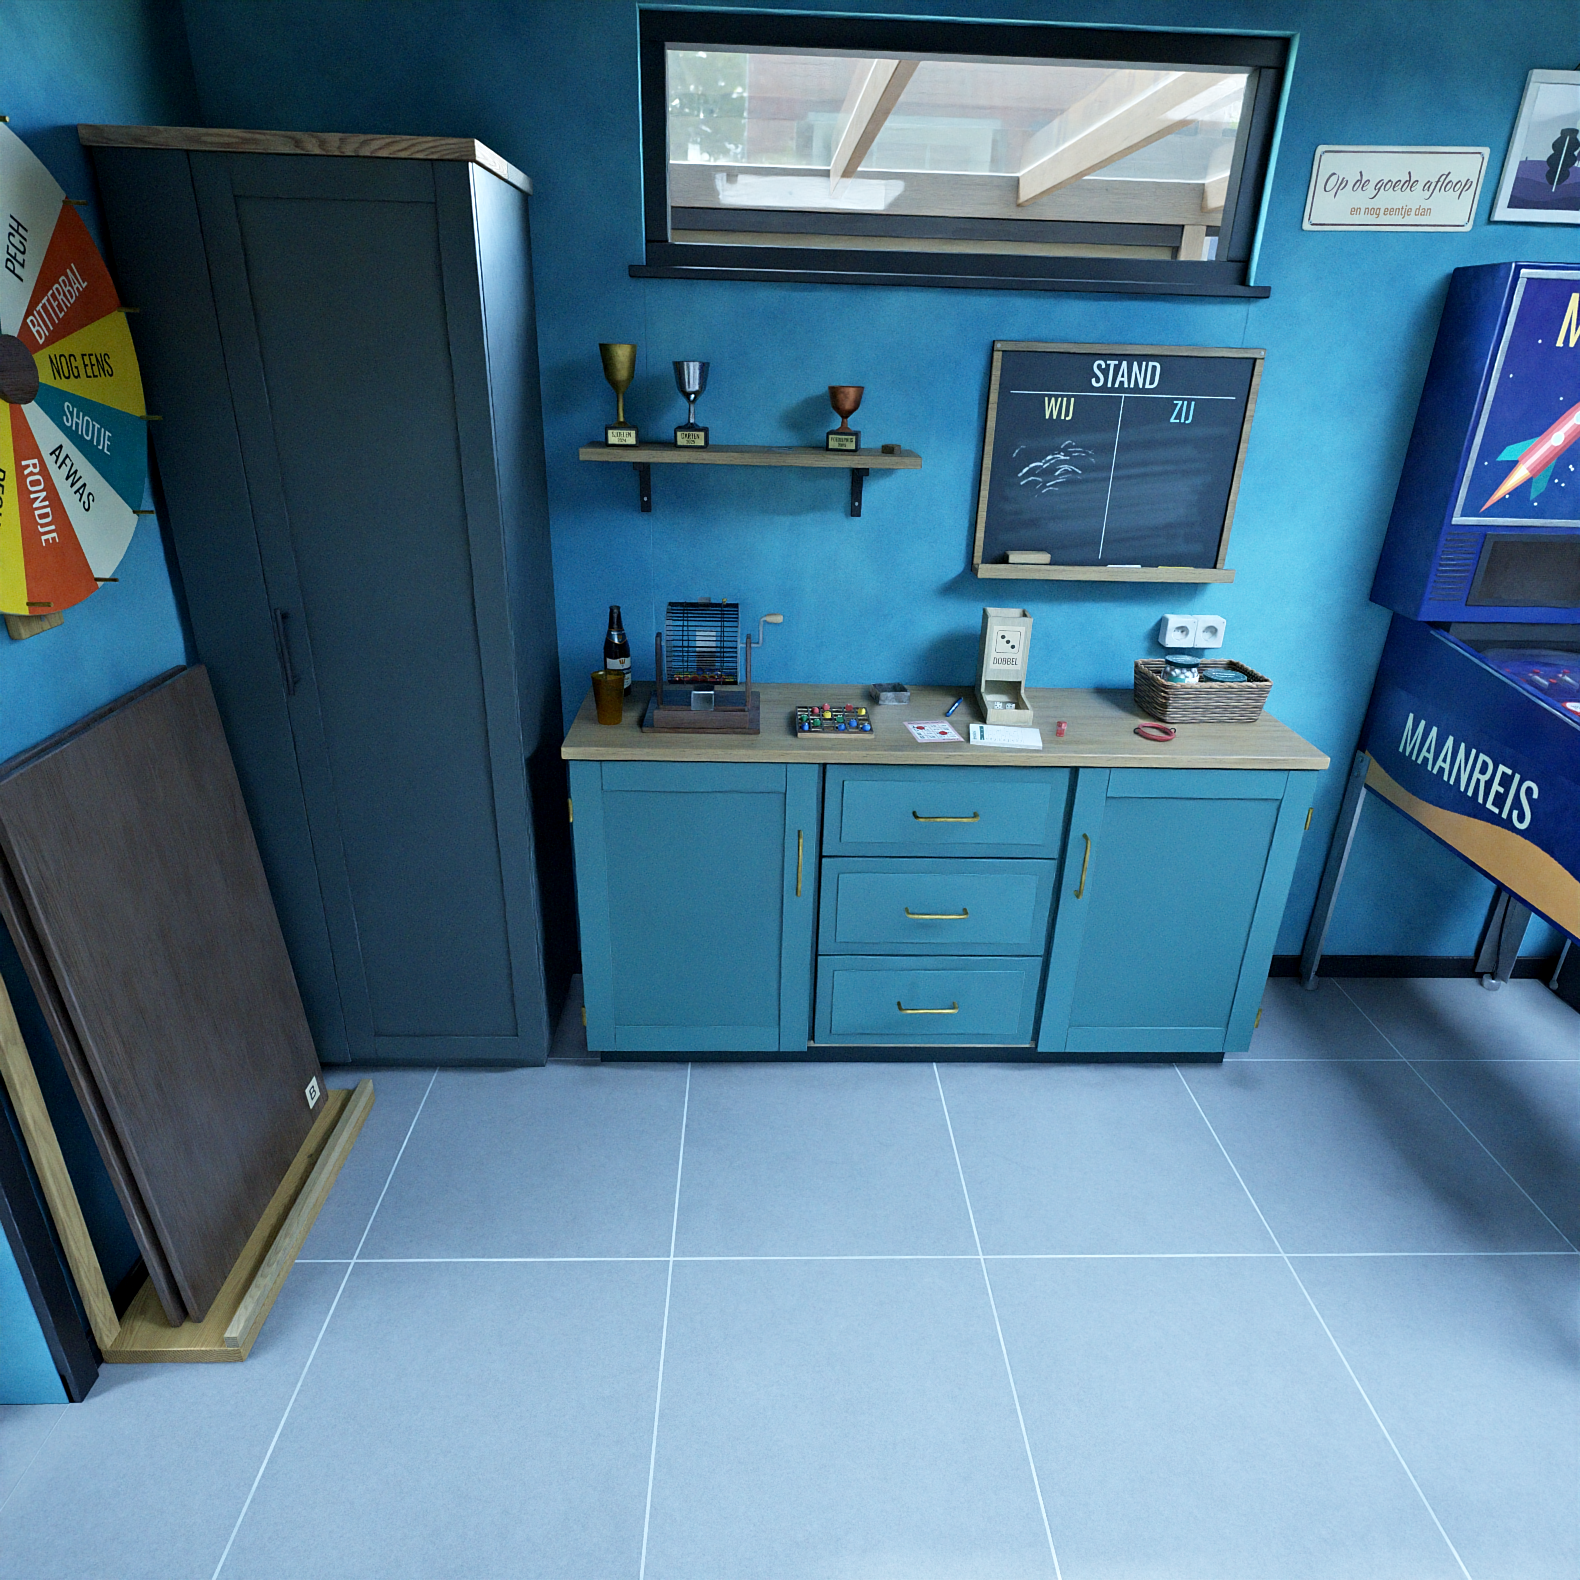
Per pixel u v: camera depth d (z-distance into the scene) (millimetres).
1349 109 2083
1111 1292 1932
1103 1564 1499
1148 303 2216
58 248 1522
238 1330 1734
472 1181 2139
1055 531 2394
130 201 1676
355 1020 2334
